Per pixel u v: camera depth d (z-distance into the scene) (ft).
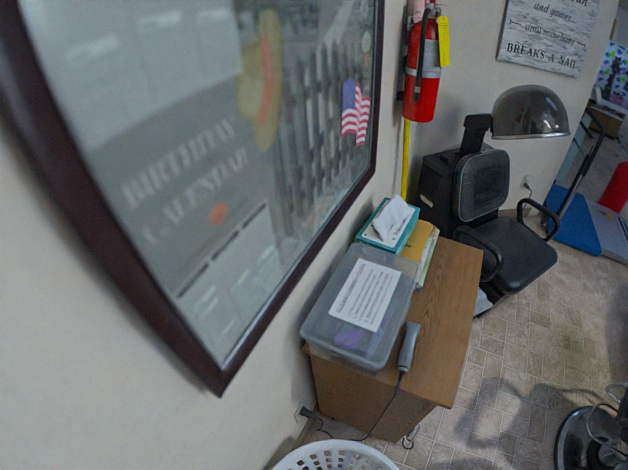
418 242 2.900
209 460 1.589
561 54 3.780
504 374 4.501
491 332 5.046
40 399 0.564
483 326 5.139
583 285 5.634
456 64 4.049
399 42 2.285
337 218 2.036
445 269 2.856
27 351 0.518
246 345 1.426
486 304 4.637
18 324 0.487
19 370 0.500
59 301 0.586
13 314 0.471
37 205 0.472
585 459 3.232
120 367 0.831
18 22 0.243
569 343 4.743
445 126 4.965
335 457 3.174
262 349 1.837
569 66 3.958
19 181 0.416
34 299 0.518
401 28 2.203
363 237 2.702
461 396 4.331
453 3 3.249
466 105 4.660
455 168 4.459
